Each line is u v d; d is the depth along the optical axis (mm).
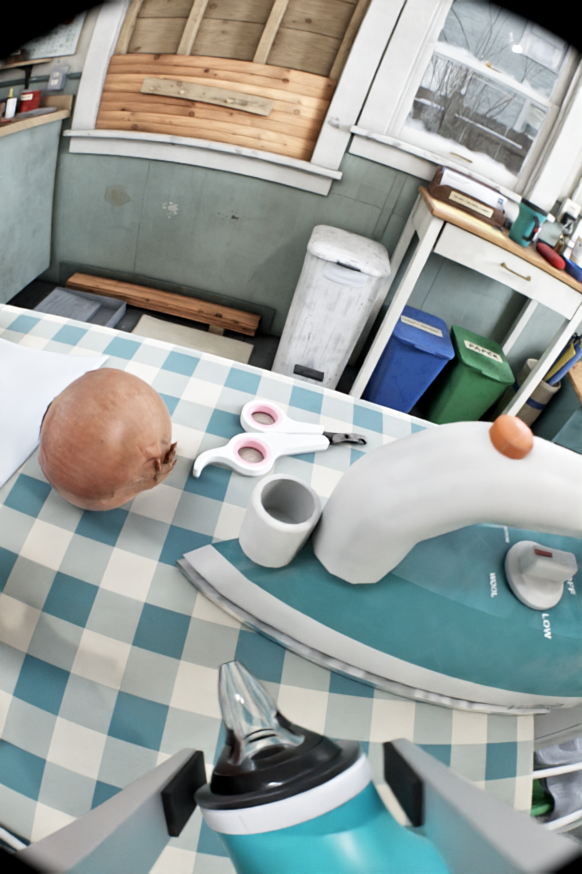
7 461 236
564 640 180
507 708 210
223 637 213
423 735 199
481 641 181
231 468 284
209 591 219
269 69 1116
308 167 1365
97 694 173
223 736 178
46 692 164
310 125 1279
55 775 137
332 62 1114
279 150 1366
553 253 1190
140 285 1813
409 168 1339
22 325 320
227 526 257
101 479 195
